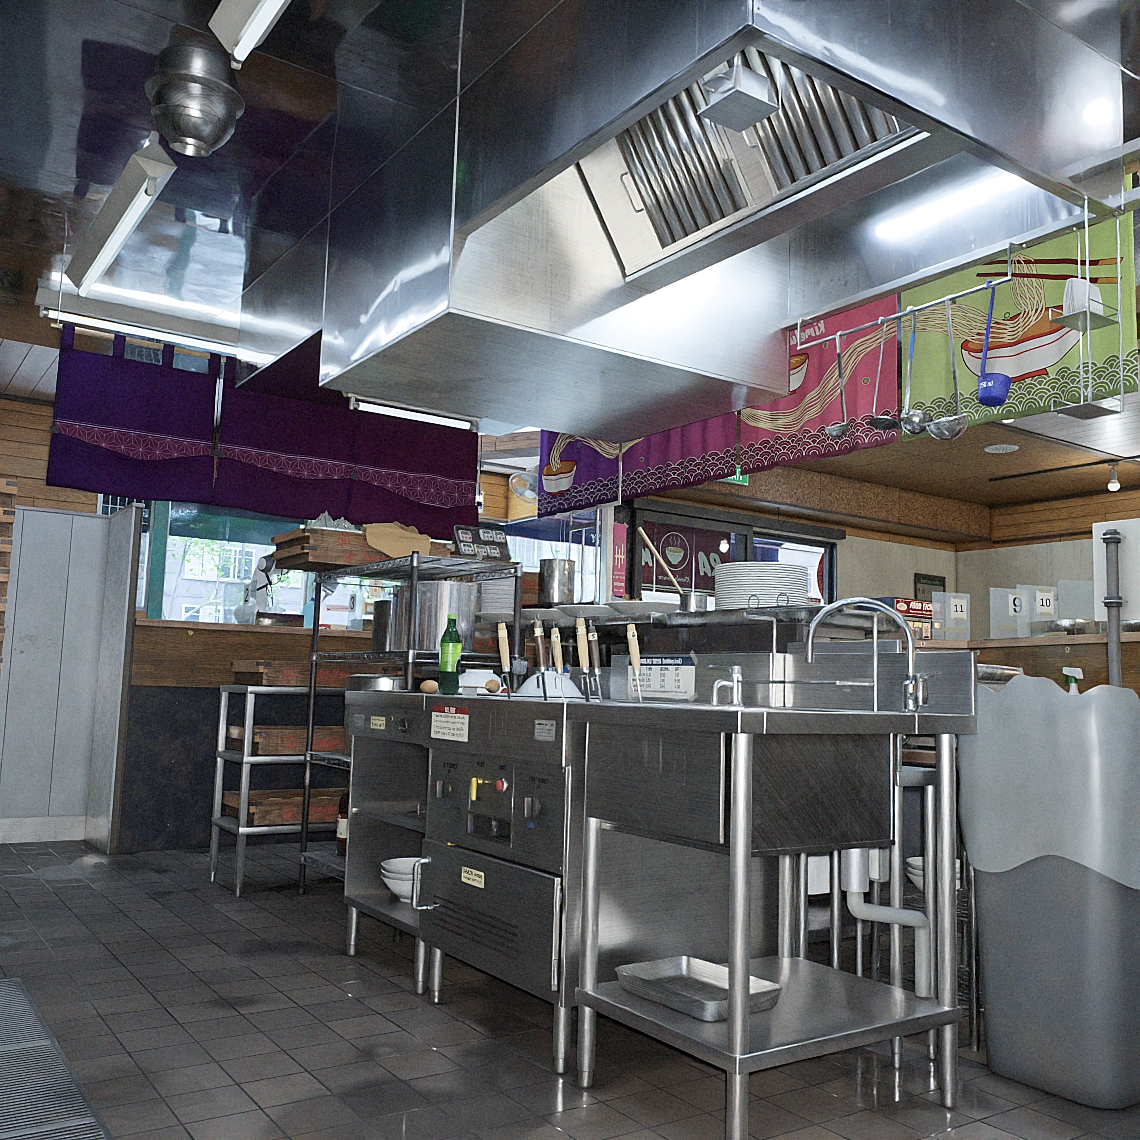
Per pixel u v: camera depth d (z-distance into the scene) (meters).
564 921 2.316
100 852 5.011
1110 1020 2.218
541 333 3.118
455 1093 2.193
